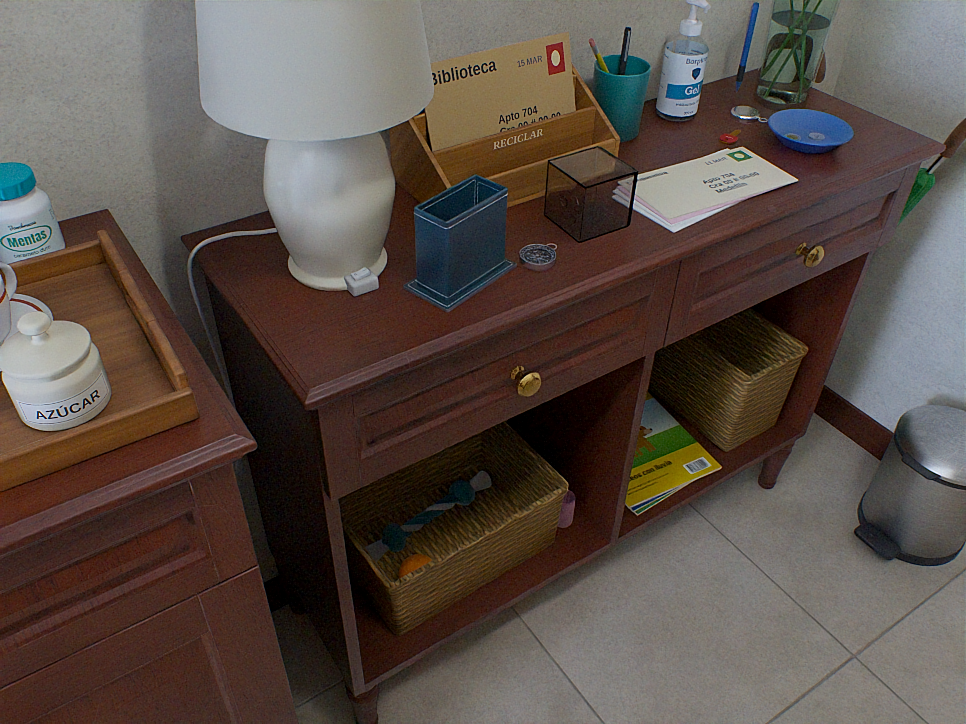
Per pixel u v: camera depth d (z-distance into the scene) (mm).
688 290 1102
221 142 991
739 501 1750
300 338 871
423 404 933
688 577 1605
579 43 1212
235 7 704
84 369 657
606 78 1167
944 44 1428
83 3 830
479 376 964
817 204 1154
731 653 1486
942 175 1511
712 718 1395
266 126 751
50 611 692
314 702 1405
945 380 1652
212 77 759
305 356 849
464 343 883
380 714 1391
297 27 703
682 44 1261
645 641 1501
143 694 810
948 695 1433
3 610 660
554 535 1422
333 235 874
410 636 1303
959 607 1565
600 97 1191
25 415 658
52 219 848
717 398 1565
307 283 935
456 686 1430
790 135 1236
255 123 753
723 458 1600
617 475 1347
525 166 1059
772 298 1596
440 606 1322
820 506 1744
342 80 733
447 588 1301
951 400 1656
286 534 1245
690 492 1534
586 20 1196
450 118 1057
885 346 1741
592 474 1413
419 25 784
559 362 1043
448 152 1033
